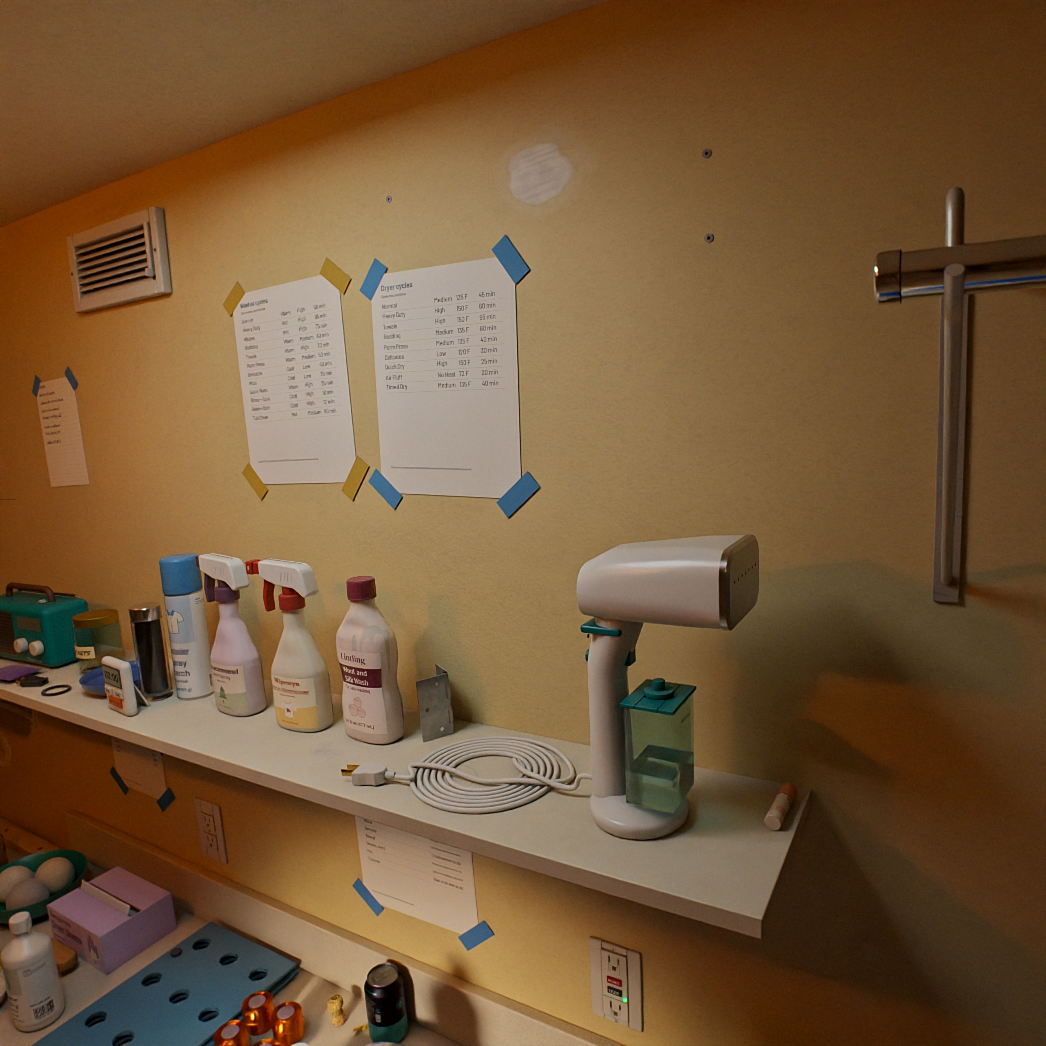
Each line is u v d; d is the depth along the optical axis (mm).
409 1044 1052
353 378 970
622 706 674
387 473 964
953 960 702
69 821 1557
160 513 1235
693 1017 862
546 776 794
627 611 650
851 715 716
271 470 1075
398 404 936
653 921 869
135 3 674
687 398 749
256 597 1141
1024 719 640
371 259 924
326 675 955
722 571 586
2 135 947
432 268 878
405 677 1008
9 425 1453
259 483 1093
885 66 614
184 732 968
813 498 703
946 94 596
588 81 747
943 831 689
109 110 900
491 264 837
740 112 679
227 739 940
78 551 1390
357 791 792
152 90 856
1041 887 653
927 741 684
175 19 708
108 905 1280
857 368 665
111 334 1228
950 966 704
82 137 976
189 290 1109
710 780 776
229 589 1002
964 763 671
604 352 787
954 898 693
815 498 702
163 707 1060
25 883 1347
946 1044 717
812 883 763
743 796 741
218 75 831
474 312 858
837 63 632
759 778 774
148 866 1414
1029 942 665
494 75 799
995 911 676
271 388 1049
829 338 673
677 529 777
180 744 931
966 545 643
